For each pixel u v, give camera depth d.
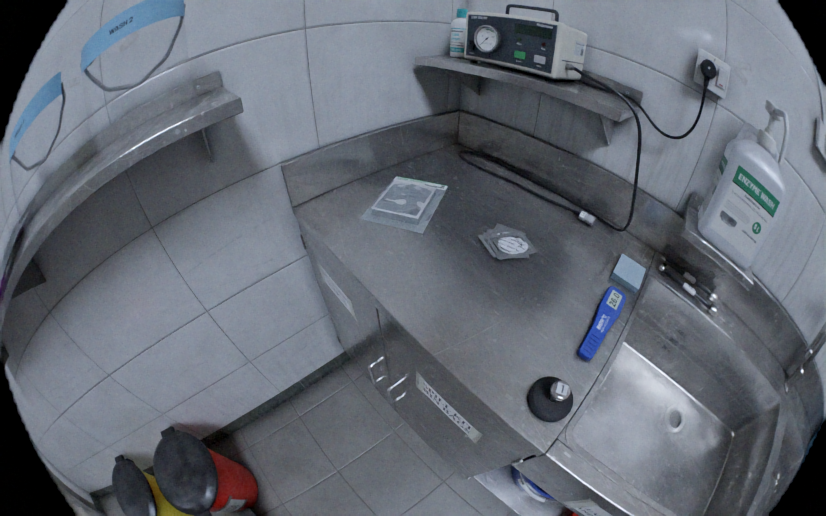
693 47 0.300
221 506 0.532
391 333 0.535
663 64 0.387
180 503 0.410
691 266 0.526
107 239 0.359
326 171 0.703
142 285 0.471
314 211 0.677
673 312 0.509
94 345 0.374
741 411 0.337
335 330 1.111
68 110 0.155
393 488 0.886
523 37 0.455
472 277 0.535
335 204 0.698
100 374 0.398
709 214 0.368
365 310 0.597
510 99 0.761
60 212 0.139
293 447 0.972
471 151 0.925
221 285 0.654
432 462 0.973
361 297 0.573
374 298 0.498
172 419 0.675
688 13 0.252
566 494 0.318
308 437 1.016
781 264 0.283
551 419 0.332
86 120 0.212
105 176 0.190
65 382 0.260
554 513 0.659
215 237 0.583
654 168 0.534
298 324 0.944
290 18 0.425
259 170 0.587
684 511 0.253
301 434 1.021
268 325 0.845
